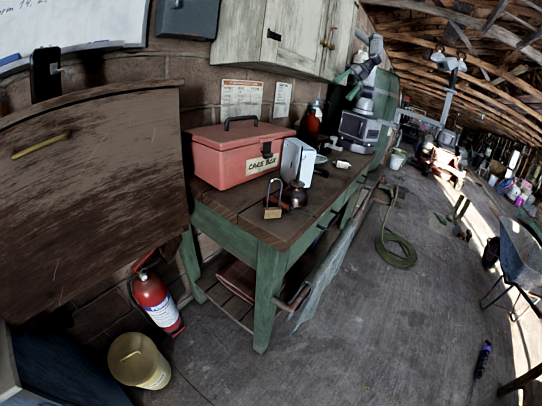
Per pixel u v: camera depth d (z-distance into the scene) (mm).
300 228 454
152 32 408
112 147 306
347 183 712
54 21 149
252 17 462
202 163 560
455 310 1111
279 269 514
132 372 510
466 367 695
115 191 344
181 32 434
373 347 947
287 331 1035
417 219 2230
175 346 852
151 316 695
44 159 193
